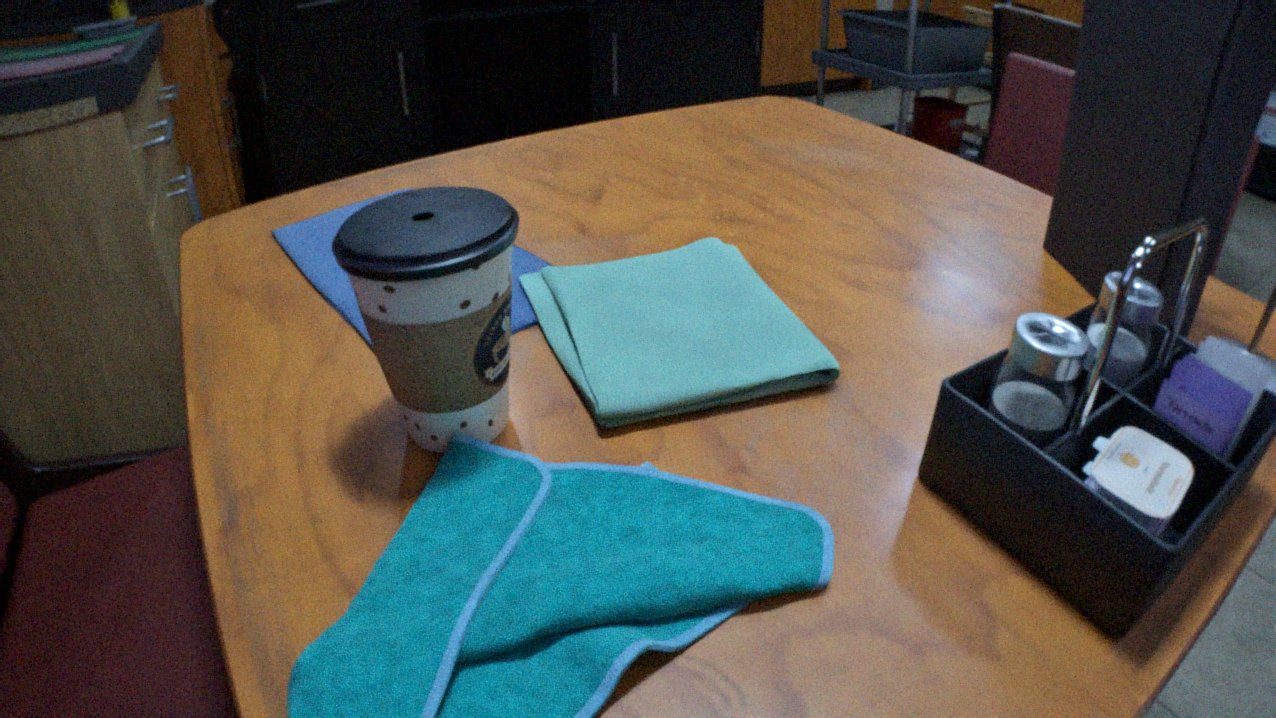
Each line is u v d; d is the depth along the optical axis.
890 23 2.219
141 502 0.718
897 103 3.982
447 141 1.808
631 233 0.565
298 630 0.263
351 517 0.317
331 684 0.229
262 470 0.341
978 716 0.230
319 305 0.480
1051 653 0.249
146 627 0.578
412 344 0.308
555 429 0.370
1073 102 0.483
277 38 1.468
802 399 0.390
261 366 0.418
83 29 0.978
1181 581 0.269
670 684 0.250
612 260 0.527
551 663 0.253
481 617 0.259
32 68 0.629
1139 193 0.418
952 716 0.231
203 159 1.474
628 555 0.288
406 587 0.276
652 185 0.653
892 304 0.475
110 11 1.112
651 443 0.361
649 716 0.239
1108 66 0.429
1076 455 0.299
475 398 0.338
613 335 0.425
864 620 0.271
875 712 0.236
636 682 0.251
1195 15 0.334
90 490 0.728
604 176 0.673
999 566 0.289
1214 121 0.335
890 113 3.771
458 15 1.542
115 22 1.003
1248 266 2.349
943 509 0.319
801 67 3.823
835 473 0.342
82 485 0.734
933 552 0.298
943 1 4.464
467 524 0.309
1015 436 0.276
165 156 1.108
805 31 3.714
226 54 2.322
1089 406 0.274
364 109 1.616
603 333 0.426
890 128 2.905
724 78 1.748
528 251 0.541
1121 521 0.236
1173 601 0.261
